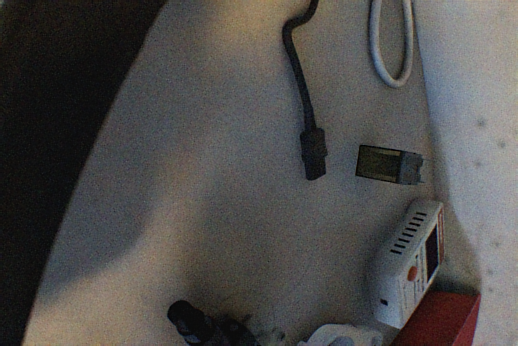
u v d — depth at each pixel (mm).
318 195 283
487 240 431
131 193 183
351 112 298
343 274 326
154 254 197
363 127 312
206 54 201
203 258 219
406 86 358
